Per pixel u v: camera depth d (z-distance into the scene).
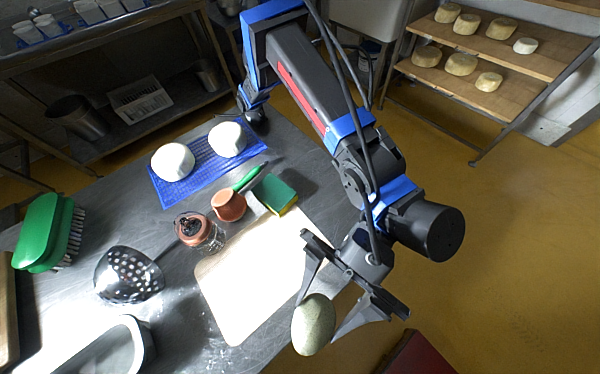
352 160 0.252
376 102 2.008
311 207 0.520
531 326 1.048
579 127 1.436
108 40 1.257
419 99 1.987
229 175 0.590
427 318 1.095
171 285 0.448
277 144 0.639
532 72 1.045
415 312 1.113
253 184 0.569
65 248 0.470
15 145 1.706
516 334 1.036
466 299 1.127
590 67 1.262
